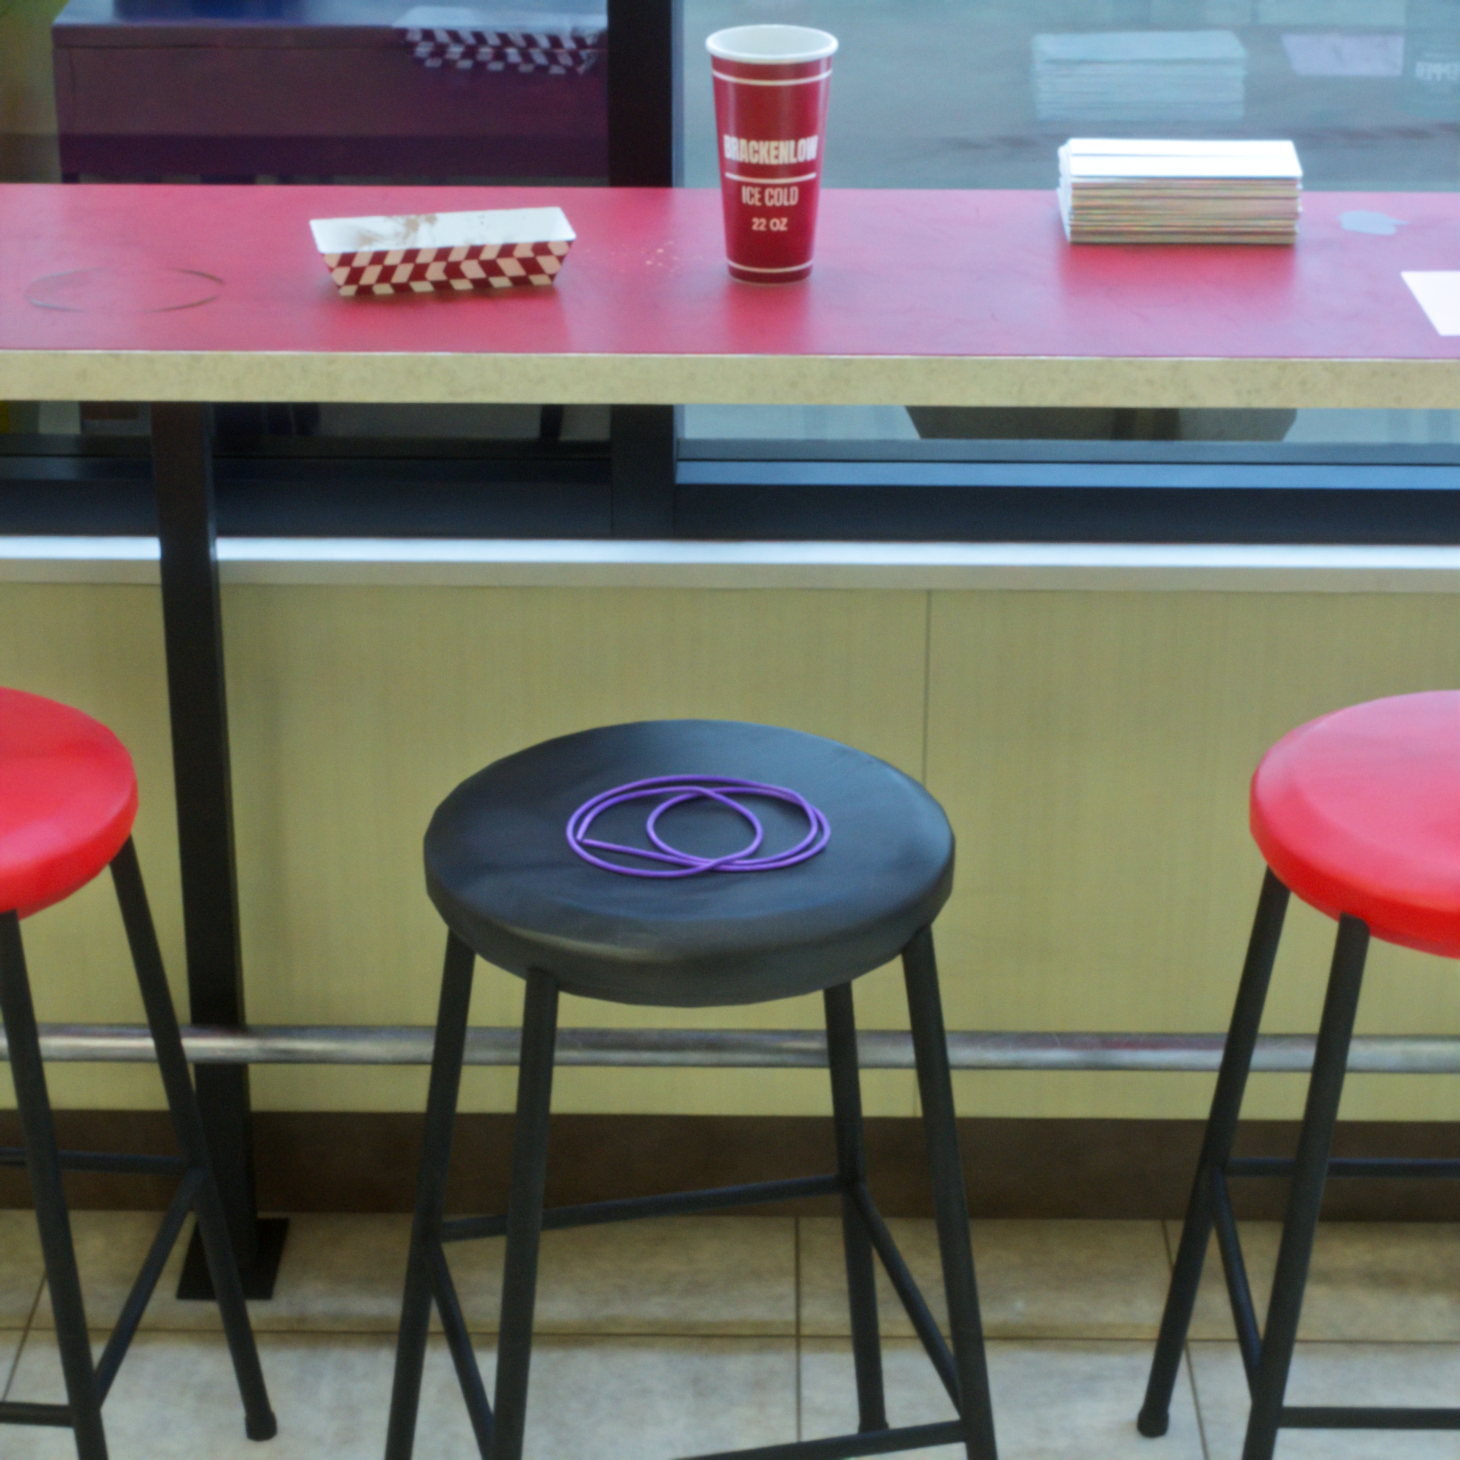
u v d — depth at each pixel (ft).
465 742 9.696
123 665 9.616
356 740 9.698
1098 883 9.846
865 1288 8.996
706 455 9.648
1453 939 7.463
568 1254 10.107
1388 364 7.838
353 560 9.378
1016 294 8.244
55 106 10.586
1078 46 22.924
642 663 9.594
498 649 9.583
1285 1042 9.523
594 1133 10.183
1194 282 8.330
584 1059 9.546
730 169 8.214
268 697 9.649
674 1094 10.138
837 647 9.567
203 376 7.886
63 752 8.002
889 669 9.591
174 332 7.978
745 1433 9.336
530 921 7.344
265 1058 9.559
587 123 9.592
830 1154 10.201
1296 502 9.450
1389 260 8.491
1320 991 9.975
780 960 7.273
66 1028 9.570
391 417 9.942
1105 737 9.665
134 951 8.550
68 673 9.628
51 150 10.532
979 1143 10.179
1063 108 21.524
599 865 7.484
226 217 8.793
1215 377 7.856
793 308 8.145
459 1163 10.229
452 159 9.638
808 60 8.063
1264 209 8.563
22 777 7.881
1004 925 9.903
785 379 7.871
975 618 9.527
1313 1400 9.475
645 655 9.584
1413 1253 10.121
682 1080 10.119
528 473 9.519
